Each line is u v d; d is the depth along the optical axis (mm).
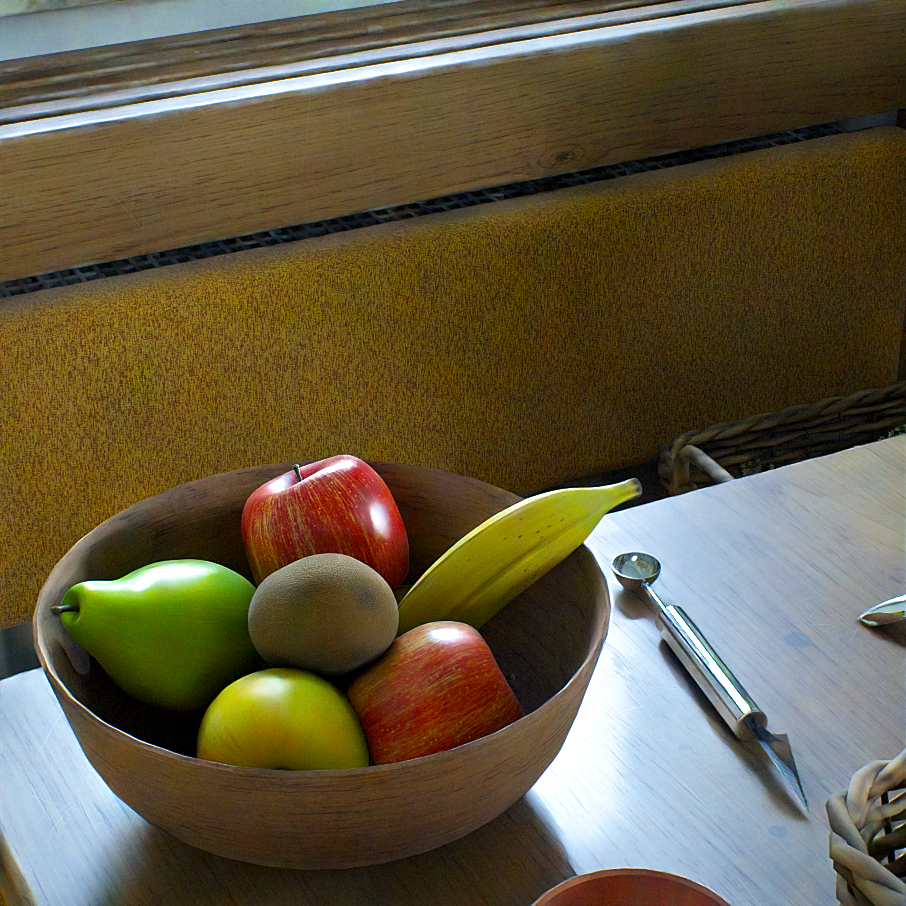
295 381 1458
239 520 999
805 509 1160
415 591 932
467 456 1558
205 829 825
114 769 836
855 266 1655
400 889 881
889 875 786
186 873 891
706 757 961
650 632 1052
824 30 1577
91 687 926
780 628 1055
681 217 1552
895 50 1618
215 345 1415
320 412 1479
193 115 1368
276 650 894
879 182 1627
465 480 988
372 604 879
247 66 1448
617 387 1596
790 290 1634
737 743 970
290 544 931
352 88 1414
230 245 1543
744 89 1567
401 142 1450
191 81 1412
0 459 1378
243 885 884
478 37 1496
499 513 935
